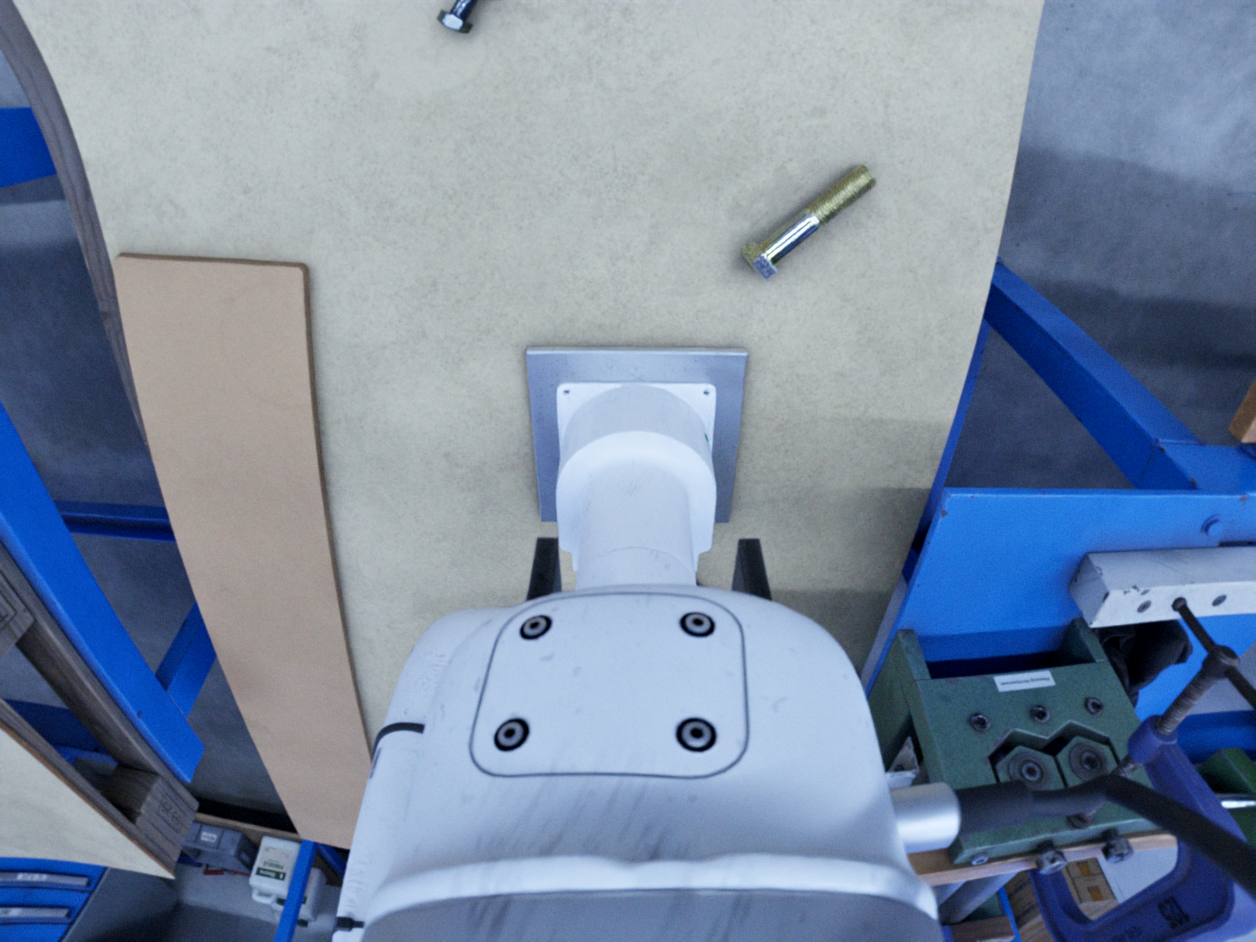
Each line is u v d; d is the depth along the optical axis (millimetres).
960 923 588
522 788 78
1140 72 912
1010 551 505
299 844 2290
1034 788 417
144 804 858
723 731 83
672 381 553
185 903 2456
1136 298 1167
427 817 81
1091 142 994
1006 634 567
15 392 1341
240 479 620
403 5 392
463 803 79
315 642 761
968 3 376
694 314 531
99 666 774
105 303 524
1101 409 648
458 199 478
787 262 503
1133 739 340
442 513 653
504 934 52
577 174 468
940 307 518
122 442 1429
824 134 444
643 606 101
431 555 686
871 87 421
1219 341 1207
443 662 351
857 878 58
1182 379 1270
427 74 423
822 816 75
